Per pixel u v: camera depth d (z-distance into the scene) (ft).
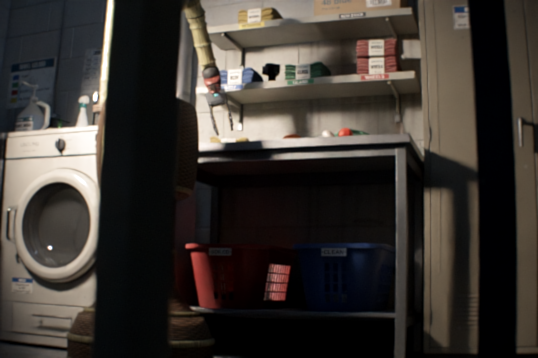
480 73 2.258
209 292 9.571
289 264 10.554
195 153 8.431
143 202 1.189
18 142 10.191
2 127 13.659
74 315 9.400
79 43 13.323
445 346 8.772
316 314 8.846
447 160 9.149
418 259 10.323
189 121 8.325
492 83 2.239
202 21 9.907
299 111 11.596
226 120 11.997
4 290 9.888
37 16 13.826
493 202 2.181
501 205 2.171
